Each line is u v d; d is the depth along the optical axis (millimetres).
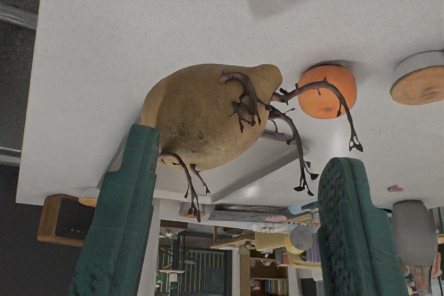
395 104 464
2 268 1037
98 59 387
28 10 1597
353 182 143
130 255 110
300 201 915
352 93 370
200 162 167
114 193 121
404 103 406
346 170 146
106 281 103
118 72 409
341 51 369
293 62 387
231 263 6700
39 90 447
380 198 877
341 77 367
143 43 362
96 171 725
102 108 486
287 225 1194
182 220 1151
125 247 111
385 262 123
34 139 584
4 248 1056
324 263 145
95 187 828
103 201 119
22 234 1088
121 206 118
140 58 385
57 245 1121
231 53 374
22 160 673
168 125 162
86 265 105
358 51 368
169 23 335
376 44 358
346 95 367
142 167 130
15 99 2312
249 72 150
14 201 1107
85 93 451
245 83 145
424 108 473
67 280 1101
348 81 369
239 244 4987
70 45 367
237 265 6688
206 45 363
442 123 511
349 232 130
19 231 1087
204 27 340
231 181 767
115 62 392
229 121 150
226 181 767
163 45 364
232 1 310
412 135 549
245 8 317
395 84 377
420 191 818
